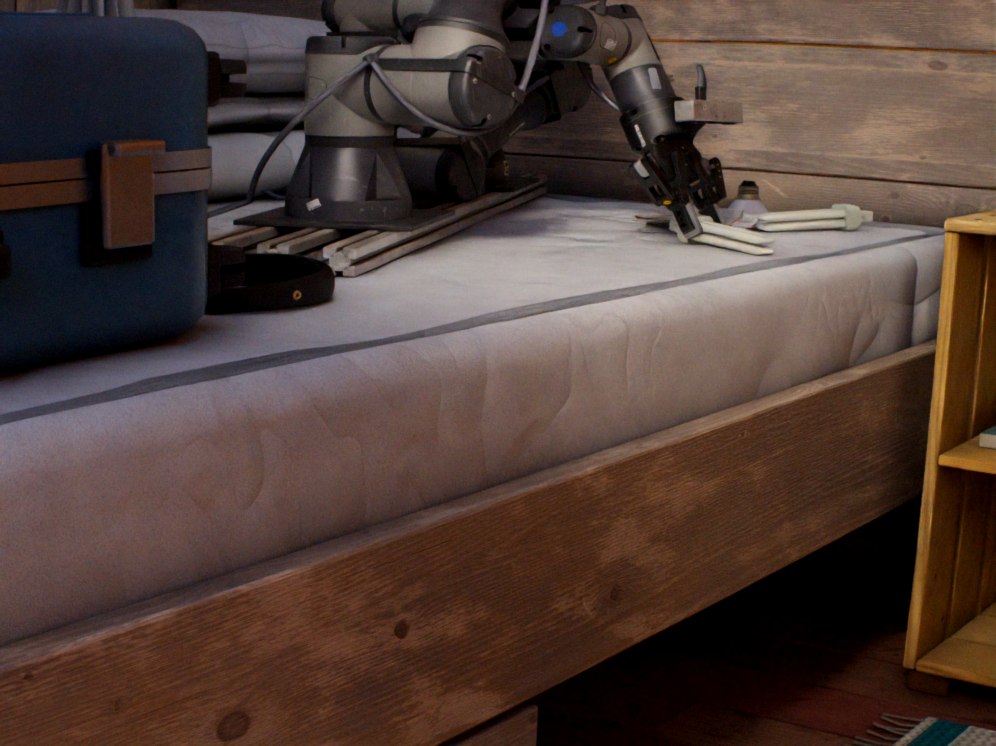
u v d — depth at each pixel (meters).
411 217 1.725
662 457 1.407
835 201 2.235
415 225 1.651
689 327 1.482
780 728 1.765
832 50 2.195
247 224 1.671
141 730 0.956
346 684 1.108
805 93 2.229
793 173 2.277
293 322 1.277
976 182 2.119
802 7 2.206
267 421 1.056
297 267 1.420
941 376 1.780
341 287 1.443
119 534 0.965
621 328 1.393
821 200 2.247
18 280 1.009
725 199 2.328
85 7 1.728
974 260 1.793
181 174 1.112
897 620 2.115
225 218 2.013
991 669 1.826
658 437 1.429
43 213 1.017
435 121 1.622
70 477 0.929
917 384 1.867
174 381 1.037
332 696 1.097
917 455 1.905
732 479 1.522
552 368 1.313
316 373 1.107
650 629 1.444
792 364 1.666
